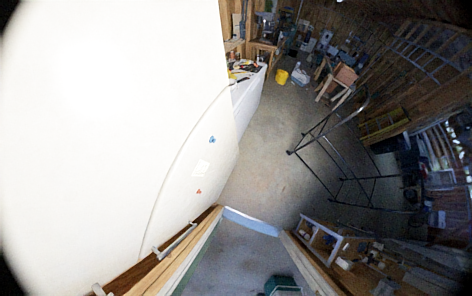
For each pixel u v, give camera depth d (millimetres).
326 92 1993
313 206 1140
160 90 111
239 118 972
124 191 89
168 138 172
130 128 87
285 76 1768
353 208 1014
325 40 2219
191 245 335
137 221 114
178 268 170
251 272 770
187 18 67
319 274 234
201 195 510
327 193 1190
